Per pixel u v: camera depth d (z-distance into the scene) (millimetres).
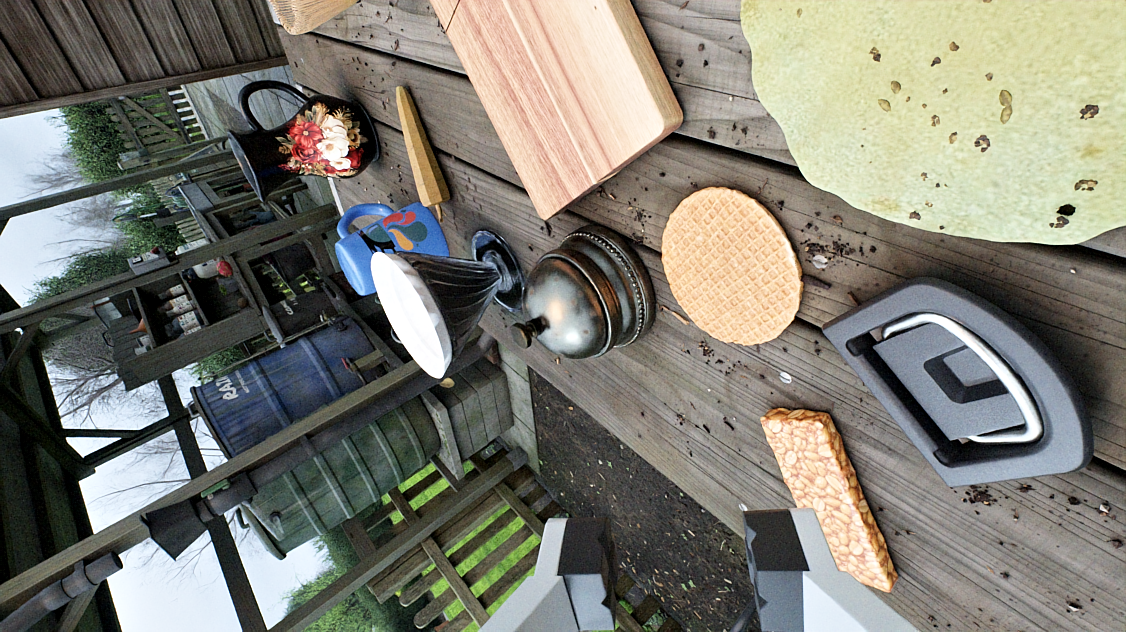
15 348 2784
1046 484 224
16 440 2961
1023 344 190
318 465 2360
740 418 356
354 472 2430
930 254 219
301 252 3876
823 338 278
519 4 311
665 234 325
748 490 384
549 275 353
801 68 221
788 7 217
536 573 106
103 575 1607
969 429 226
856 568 315
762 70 234
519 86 346
